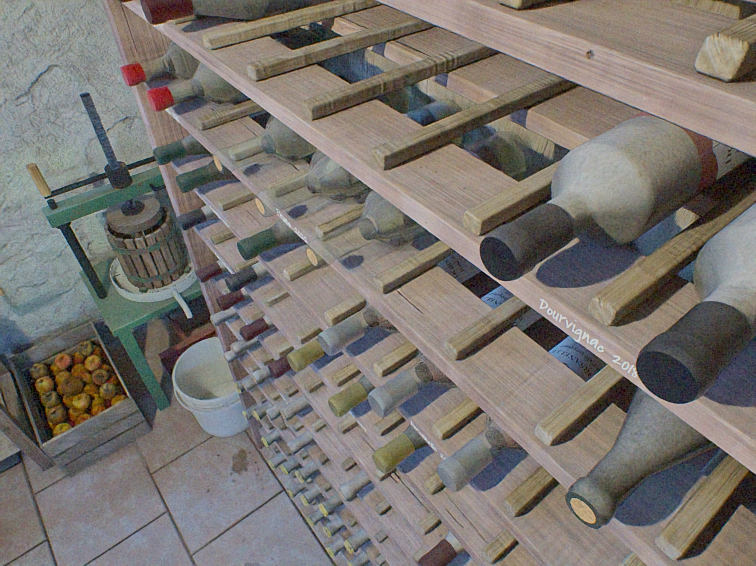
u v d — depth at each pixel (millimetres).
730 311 254
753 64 204
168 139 985
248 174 696
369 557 1197
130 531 1651
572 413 423
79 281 1934
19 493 1737
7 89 1463
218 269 1154
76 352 1996
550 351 607
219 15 642
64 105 1577
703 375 232
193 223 1044
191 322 2261
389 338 690
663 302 327
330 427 938
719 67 203
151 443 1863
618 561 498
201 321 2268
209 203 909
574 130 477
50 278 1858
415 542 935
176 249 1685
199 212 1048
